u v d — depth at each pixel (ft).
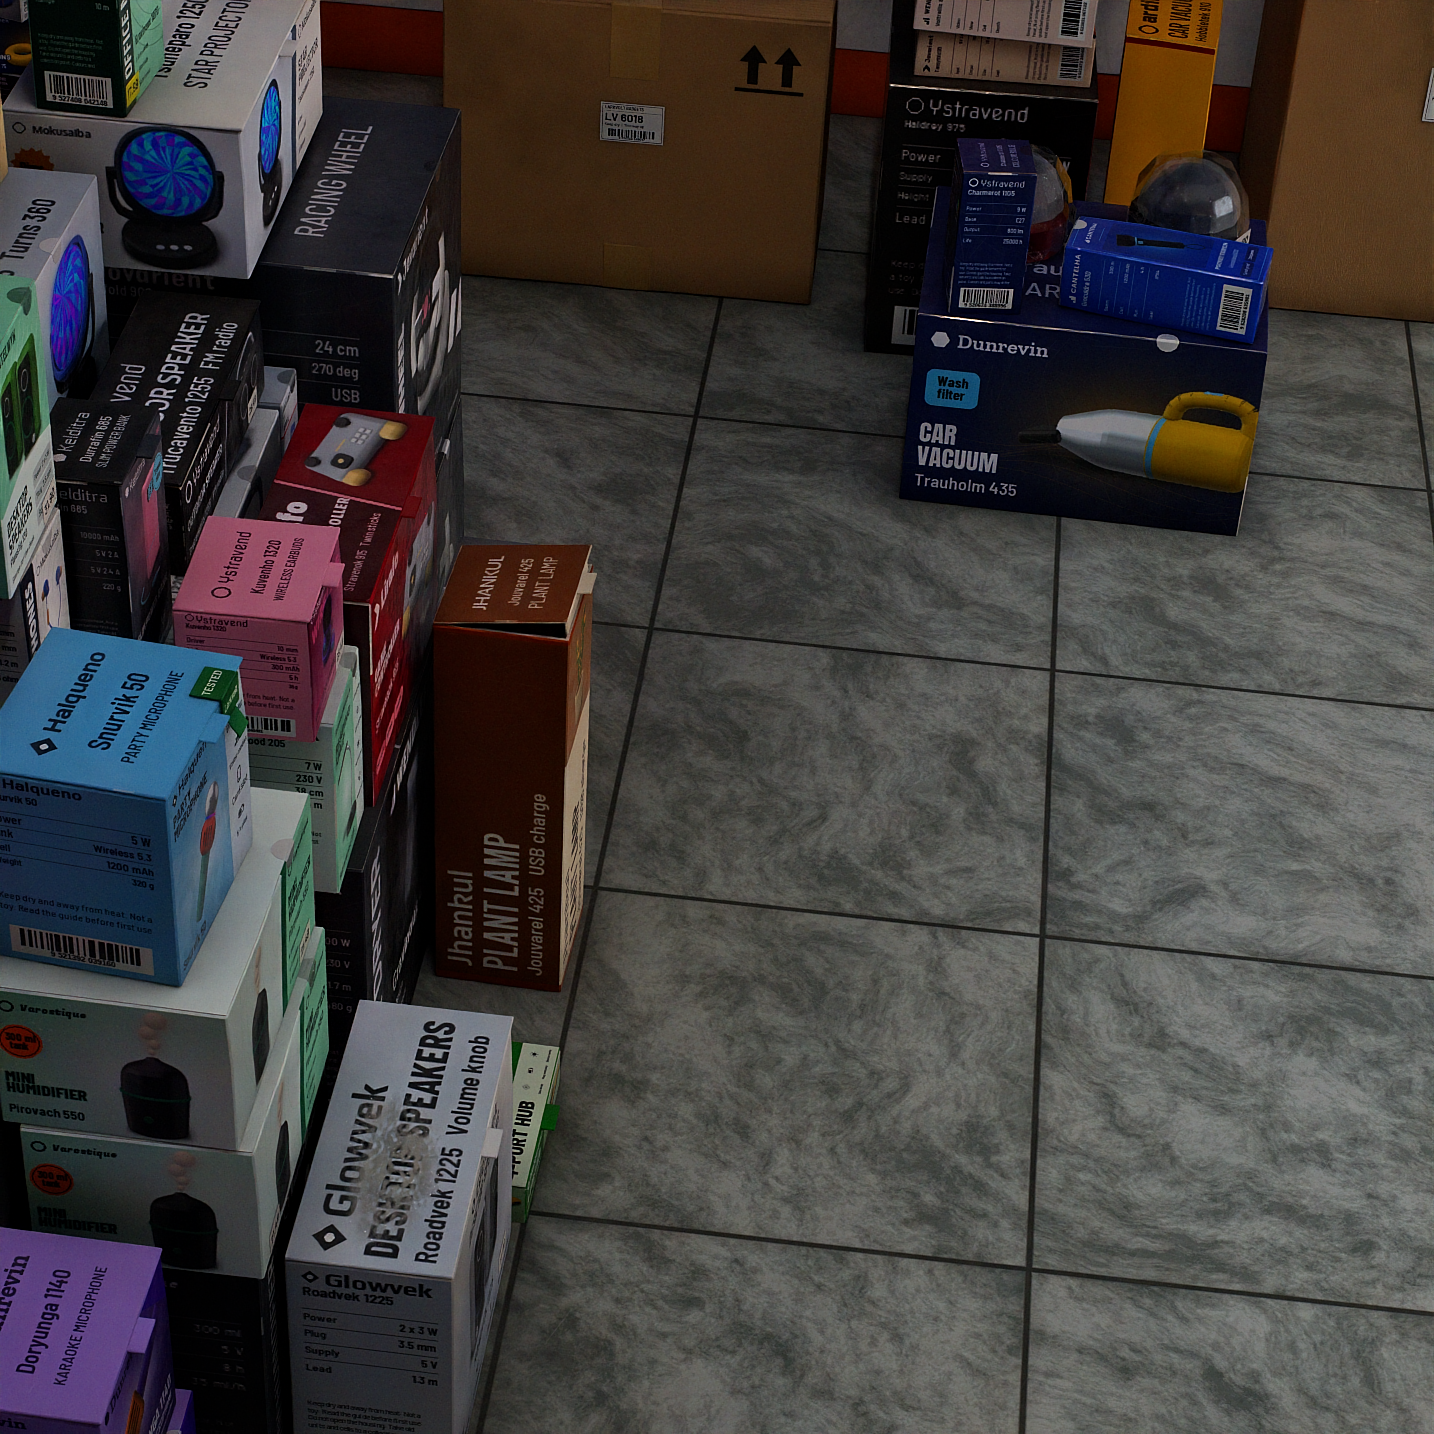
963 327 8.805
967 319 8.790
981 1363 6.594
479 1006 7.385
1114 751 8.278
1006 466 9.063
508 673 6.881
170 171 6.625
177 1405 5.863
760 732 8.267
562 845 7.156
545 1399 6.461
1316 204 9.926
